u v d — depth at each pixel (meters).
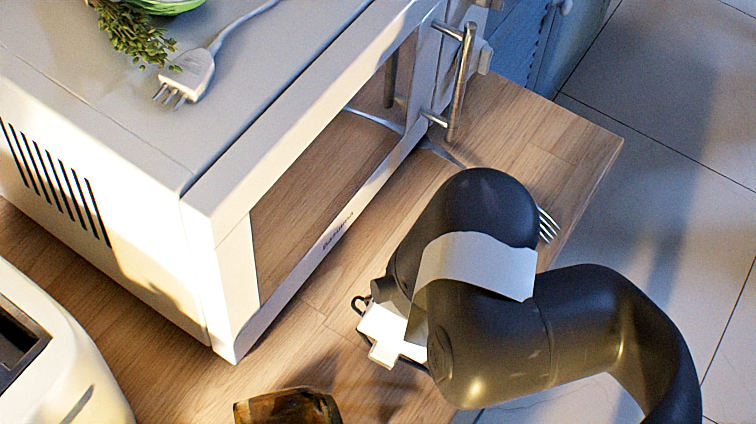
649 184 2.085
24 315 0.635
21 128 0.725
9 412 0.586
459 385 0.527
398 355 0.730
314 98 0.703
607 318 0.556
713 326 1.852
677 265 1.946
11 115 0.720
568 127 1.061
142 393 0.797
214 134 0.668
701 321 1.858
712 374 1.777
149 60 0.678
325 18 0.758
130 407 0.744
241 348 0.802
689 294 1.900
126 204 0.693
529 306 0.545
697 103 2.269
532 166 1.018
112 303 0.853
